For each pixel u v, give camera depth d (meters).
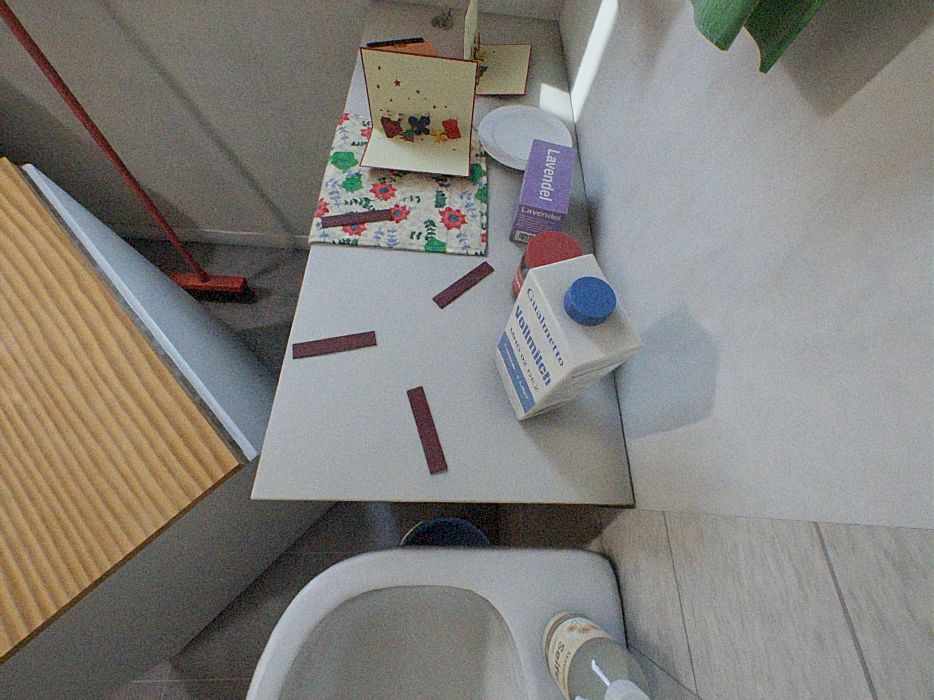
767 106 0.258
